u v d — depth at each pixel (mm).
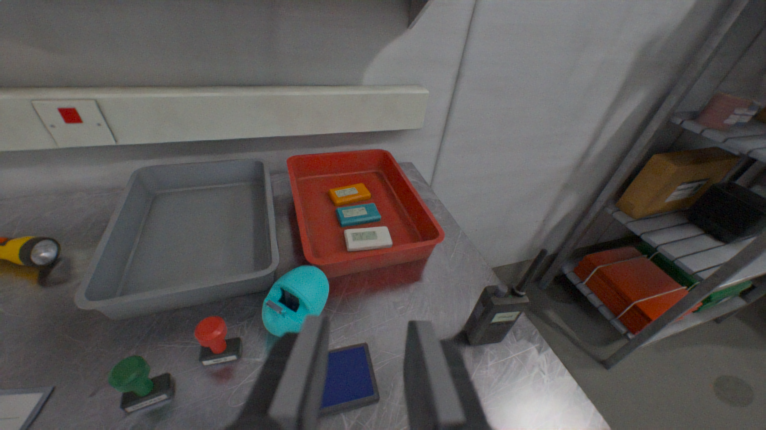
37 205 608
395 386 422
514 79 861
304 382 66
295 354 74
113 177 680
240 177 713
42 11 488
